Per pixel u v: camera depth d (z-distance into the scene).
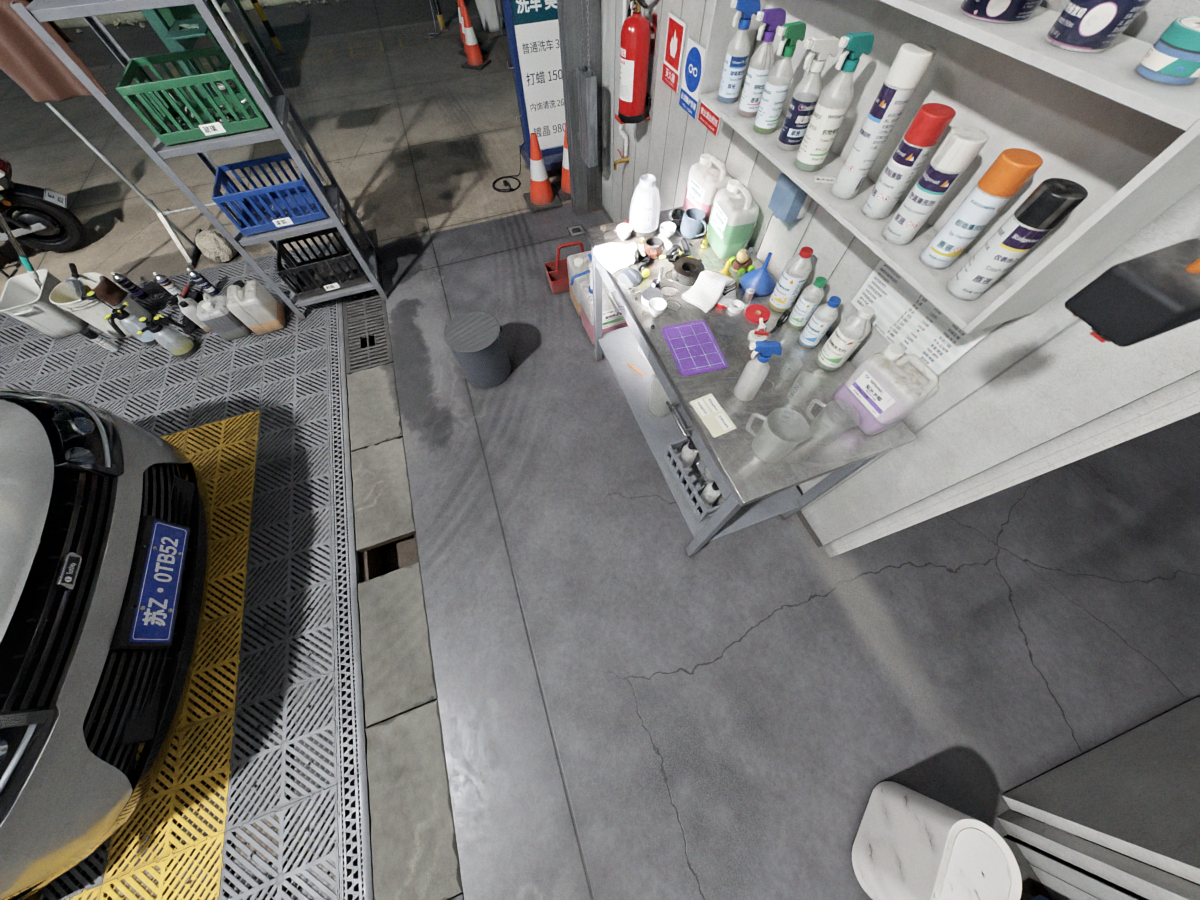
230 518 1.992
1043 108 0.728
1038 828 1.279
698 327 1.420
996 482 1.051
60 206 2.841
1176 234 0.652
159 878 1.347
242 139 1.854
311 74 4.771
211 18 1.537
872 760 1.474
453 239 3.101
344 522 1.965
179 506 1.635
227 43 1.601
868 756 1.480
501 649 1.676
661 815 1.407
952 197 0.905
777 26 1.094
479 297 2.765
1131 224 0.640
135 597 1.308
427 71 4.762
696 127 1.758
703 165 1.587
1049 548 1.849
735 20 1.149
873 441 1.179
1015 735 1.504
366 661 1.662
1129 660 1.620
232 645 1.699
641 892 1.313
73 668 1.123
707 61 1.278
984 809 1.402
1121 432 0.798
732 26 1.223
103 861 1.392
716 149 1.676
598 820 1.403
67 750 1.079
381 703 1.587
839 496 1.619
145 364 2.508
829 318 1.241
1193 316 0.310
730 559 1.847
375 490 2.049
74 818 1.085
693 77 1.661
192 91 1.700
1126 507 1.941
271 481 2.116
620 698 1.582
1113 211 0.582
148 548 1.398
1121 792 1.239
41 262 3.037
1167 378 0.708
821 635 1.683
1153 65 0.533
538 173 3.092
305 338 2.636
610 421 2.237
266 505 2.048
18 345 2.604
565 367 2.438
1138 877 1.023
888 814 1.311
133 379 2.444
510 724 1.546
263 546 1.912
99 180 3.625
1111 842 1.112
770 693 1.583
